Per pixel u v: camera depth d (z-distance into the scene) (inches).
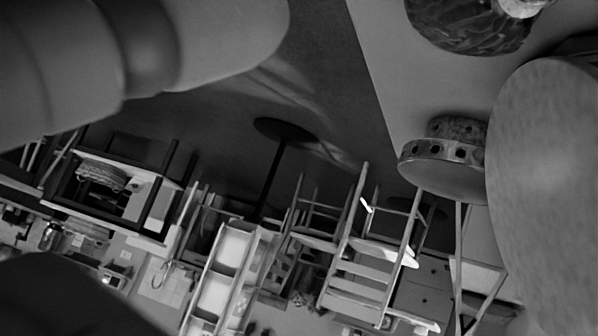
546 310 9.54
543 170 8.79
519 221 9.94
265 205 217.91
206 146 158.51
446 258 190.70
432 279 188.40
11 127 2.87
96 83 3.07
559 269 8.80
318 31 72.18
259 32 3.77
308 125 110.14
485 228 98.67
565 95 7.91
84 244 284.70
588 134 7.50
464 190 12.87
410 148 12.54
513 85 9.43
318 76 85.90
